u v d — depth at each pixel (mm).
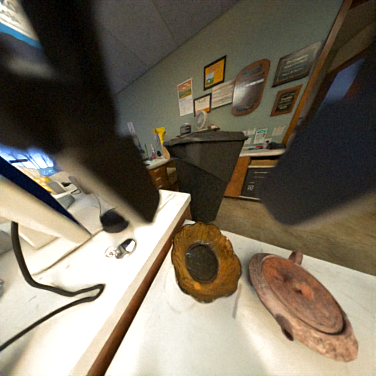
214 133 632
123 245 207
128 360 130
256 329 138
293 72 953
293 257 186
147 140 2309
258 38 955
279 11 843
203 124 1388
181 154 763
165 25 1001
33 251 223
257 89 1114
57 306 143
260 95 1127
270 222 1165
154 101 1747
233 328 141
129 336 147
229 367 117
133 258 192
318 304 122
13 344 117
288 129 1172
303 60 897
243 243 250
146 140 2324
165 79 1493
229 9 945
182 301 172
